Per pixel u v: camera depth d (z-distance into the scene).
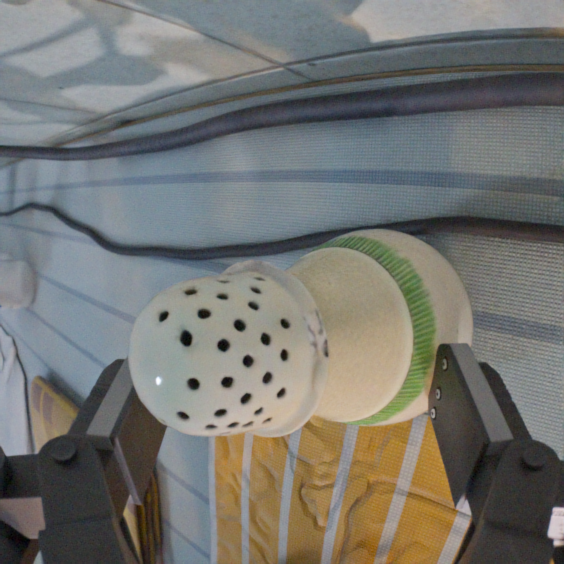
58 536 0.051
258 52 0.200
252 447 0.233
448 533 0.156
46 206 0.446
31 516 0.068
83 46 0.191
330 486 0.198
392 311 0.106
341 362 0.098
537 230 0.134
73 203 0.400
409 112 0.164
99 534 0.052
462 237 0.159
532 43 0.137
